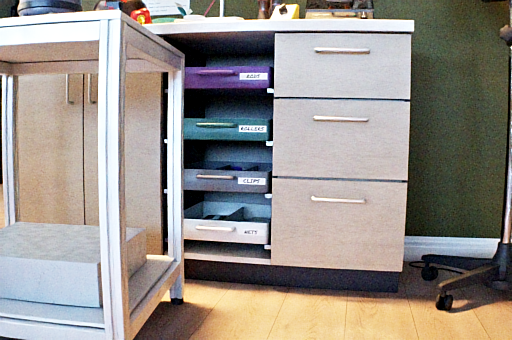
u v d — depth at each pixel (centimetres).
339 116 154.3
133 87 165.0
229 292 162.3
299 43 154.3
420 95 197.6
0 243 114.4
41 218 176.0
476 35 191.3
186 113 188.5
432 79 196.2
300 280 168.3
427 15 194.1
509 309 144.0
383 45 150.0
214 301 153.3
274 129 158.1
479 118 194.2
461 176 197.6
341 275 165.7
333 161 155.9
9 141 145.9
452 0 191.7
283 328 133.2
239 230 165.8
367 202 155.2
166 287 129.2
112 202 90.3
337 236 157.8
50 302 103.5
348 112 153.7
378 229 155.3
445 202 199.6
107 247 91.2
